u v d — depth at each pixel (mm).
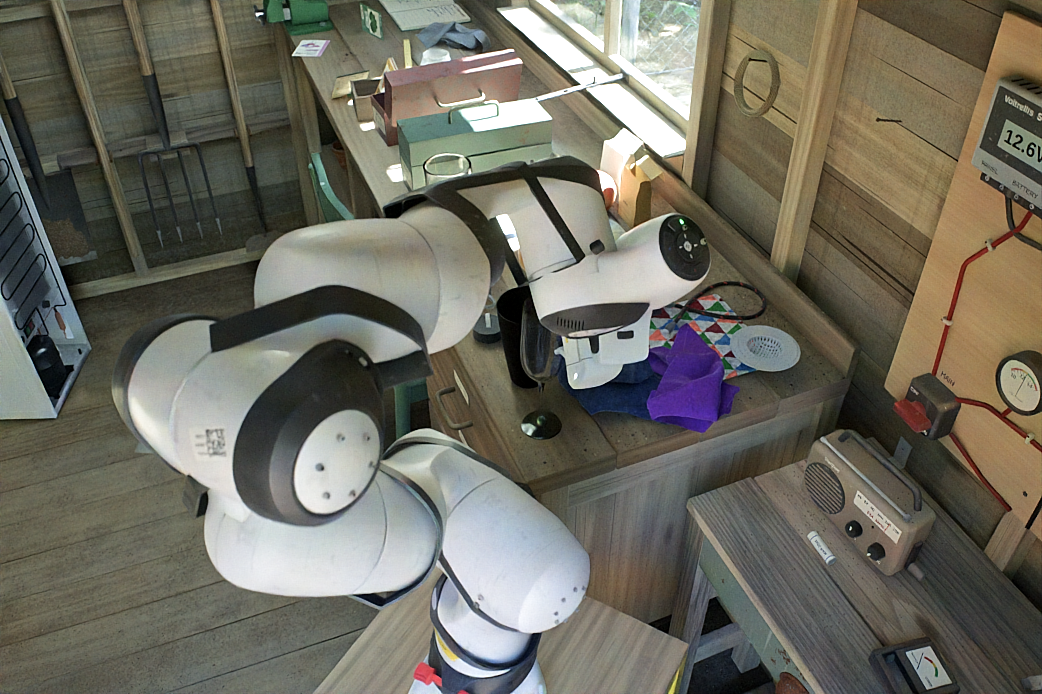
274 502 521
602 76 1953
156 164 2779
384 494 685
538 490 1205
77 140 2636
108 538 2139
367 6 2417
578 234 850
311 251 590
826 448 1169
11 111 2384
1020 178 920
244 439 520
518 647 932
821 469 1172
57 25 2331
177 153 2640
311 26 2480
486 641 891
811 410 1380
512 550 780
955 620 1084
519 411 1288
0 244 2212
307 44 2404
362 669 1097
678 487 1397
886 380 1259
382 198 1759
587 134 1980
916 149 1162
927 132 1134
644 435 1250
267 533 601
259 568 604
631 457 1244
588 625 1149
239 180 2924
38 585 2027
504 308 1288
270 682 1849
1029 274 977
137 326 2794
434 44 2386
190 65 2641
